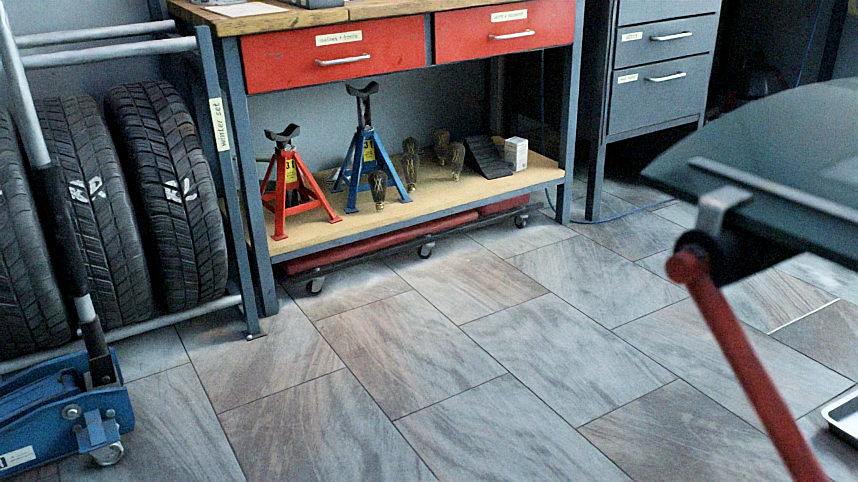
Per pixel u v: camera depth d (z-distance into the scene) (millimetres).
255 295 2147
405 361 1822
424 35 1942
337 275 2246
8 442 1428
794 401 1639
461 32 2001
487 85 2720
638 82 2382
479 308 2044
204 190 1668
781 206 606
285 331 1964
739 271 623
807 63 3133
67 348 1774
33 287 1537
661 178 683
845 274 2162
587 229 2500
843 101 809
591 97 2398
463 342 1892
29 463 1468
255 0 1934
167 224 1637
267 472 1482
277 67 1759
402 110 2611
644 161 2933
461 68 2678
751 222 601
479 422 1604
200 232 1682
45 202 1356
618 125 2411
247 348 1894
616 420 1597
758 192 631
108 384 1581
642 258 2295
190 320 2029
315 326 1983
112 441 1462
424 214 2192
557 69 2514
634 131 2476
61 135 1581
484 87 2768
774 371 1742
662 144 2824
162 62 2069
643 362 1790
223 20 1647
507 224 2556
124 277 1638
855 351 1807
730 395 1664
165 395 1723
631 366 1776
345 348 1882
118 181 1591
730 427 1566
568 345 1866
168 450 1550
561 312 2012
